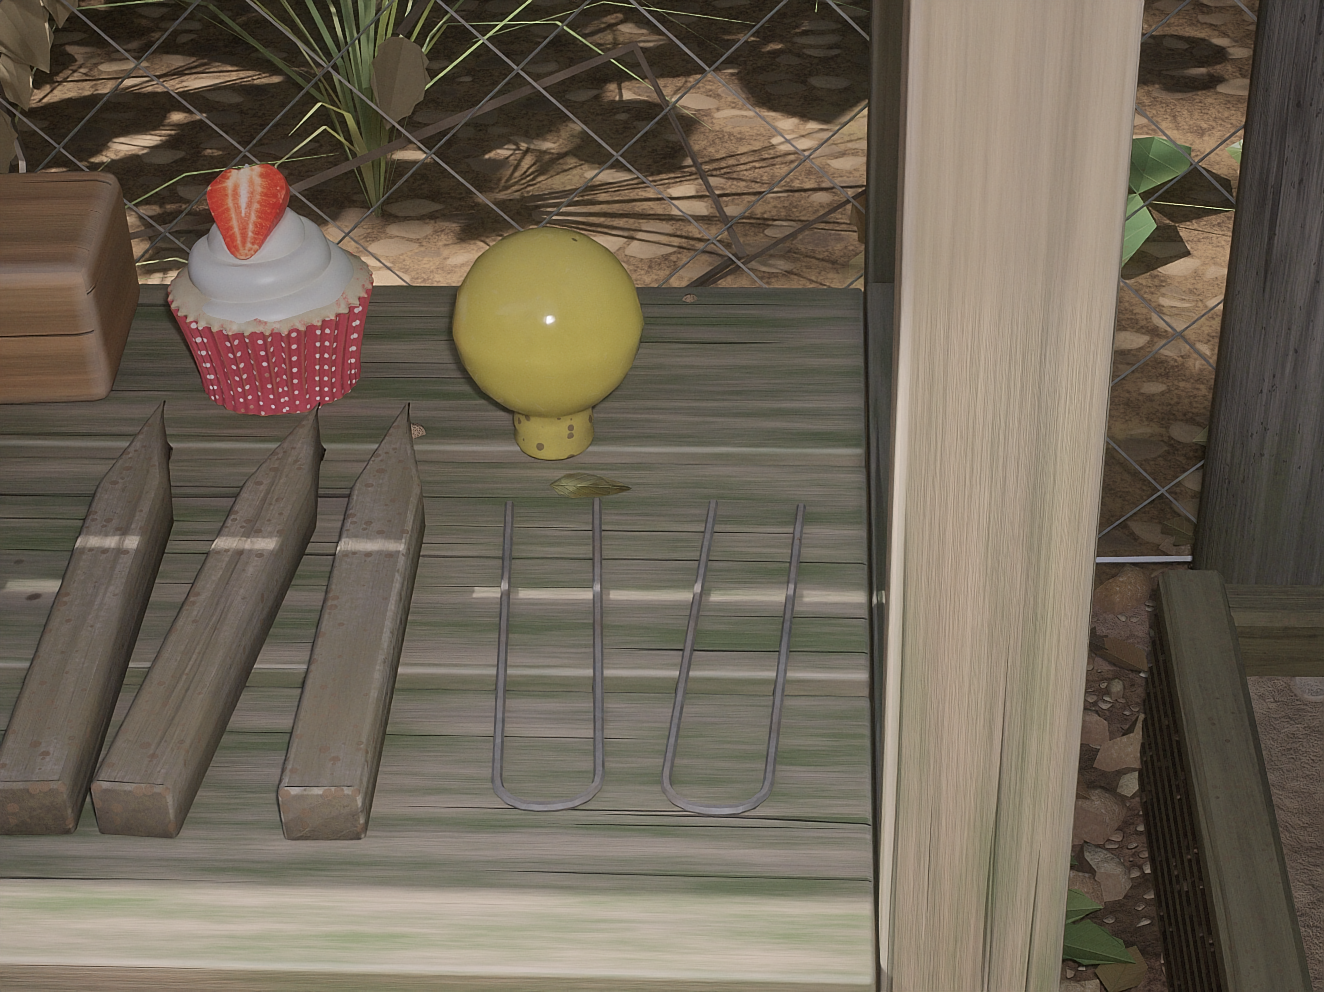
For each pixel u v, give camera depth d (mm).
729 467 803
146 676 687
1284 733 995
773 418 828
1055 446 524
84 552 738
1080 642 551
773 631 726
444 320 892
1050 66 477
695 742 683
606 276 775
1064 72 477
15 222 837
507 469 805
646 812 658
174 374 864
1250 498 1055
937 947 604
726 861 641
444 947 617
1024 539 537
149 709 672
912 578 544
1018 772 573
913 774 575
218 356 826
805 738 683
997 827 582
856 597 739
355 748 656
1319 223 977
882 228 900
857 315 887
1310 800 962
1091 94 479
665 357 865
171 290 835
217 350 824
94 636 702
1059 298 504
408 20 1108
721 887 633
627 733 687
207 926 625
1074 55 475
